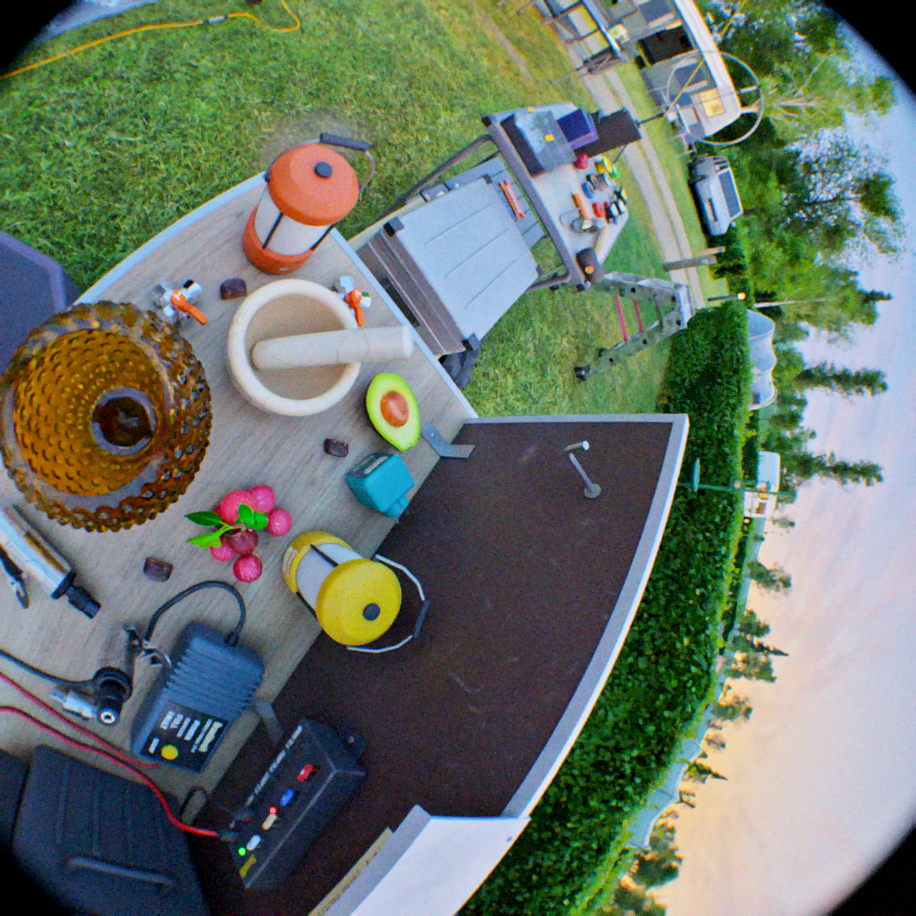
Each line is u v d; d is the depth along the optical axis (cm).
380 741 26.3
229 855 21.1
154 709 23.5
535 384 187.5
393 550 44.8
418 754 23.8
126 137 54.6
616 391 269.5
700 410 295.6
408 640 33.4
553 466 38.6
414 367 49.5
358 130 107.9
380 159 117.0
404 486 42.2
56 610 20.7
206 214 28.5
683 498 255.5
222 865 20.1
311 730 26.5
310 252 33.2
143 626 27.2
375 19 97.8
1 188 32.4
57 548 21.4
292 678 38.1
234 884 17.8
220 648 29.3
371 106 109.4
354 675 33.6
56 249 50.1
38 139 34.5
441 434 53.6
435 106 131.7
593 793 144.0
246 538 30.8
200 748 25.9
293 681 37.6
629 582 24.8
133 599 26.8
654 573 226.4
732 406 277.8
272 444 37.1
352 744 27.0
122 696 17.7
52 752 16.3
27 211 41.3
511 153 65.4
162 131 61.9
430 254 60.4
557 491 35.9
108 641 21.9
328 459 41.9
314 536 37.8
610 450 35.1
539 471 39.4
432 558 39.8
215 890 17.4
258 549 36.5
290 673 38.8
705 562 210.1
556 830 142.2
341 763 23.6
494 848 15.2
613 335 266.8
